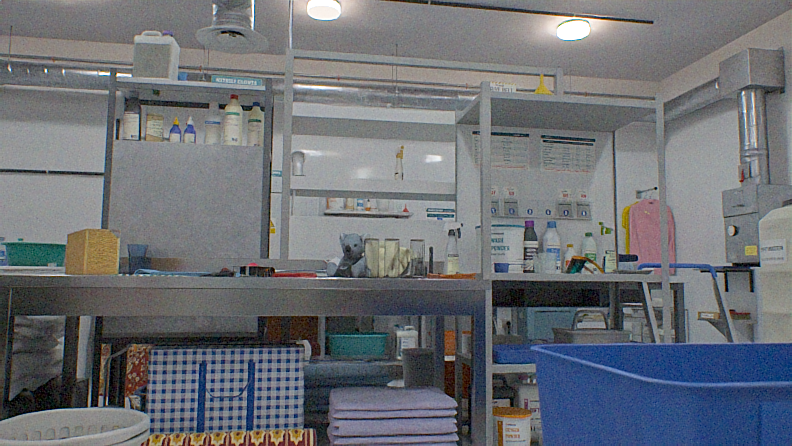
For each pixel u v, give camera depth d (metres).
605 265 2.933
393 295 2.178
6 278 1.949
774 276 3.913
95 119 5.443
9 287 1.963
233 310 2.078
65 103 5.412
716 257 5.492
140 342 2.696
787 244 3.831
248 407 2.284
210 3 4.726
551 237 2.903
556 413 0.992
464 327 5.832
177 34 5.326
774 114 4.875
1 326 1.948
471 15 4.896
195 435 2.097
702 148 5.733
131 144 2.769
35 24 5.143
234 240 2.806
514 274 2.509
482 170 2.531
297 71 5.803
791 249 3.806
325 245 2.884
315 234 2.881
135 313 2.023
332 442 2.296
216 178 2.819
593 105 2.667
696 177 5.796
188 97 3.029
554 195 3.035
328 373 3.002
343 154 5.793
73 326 2.556
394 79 5.962
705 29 5.124
